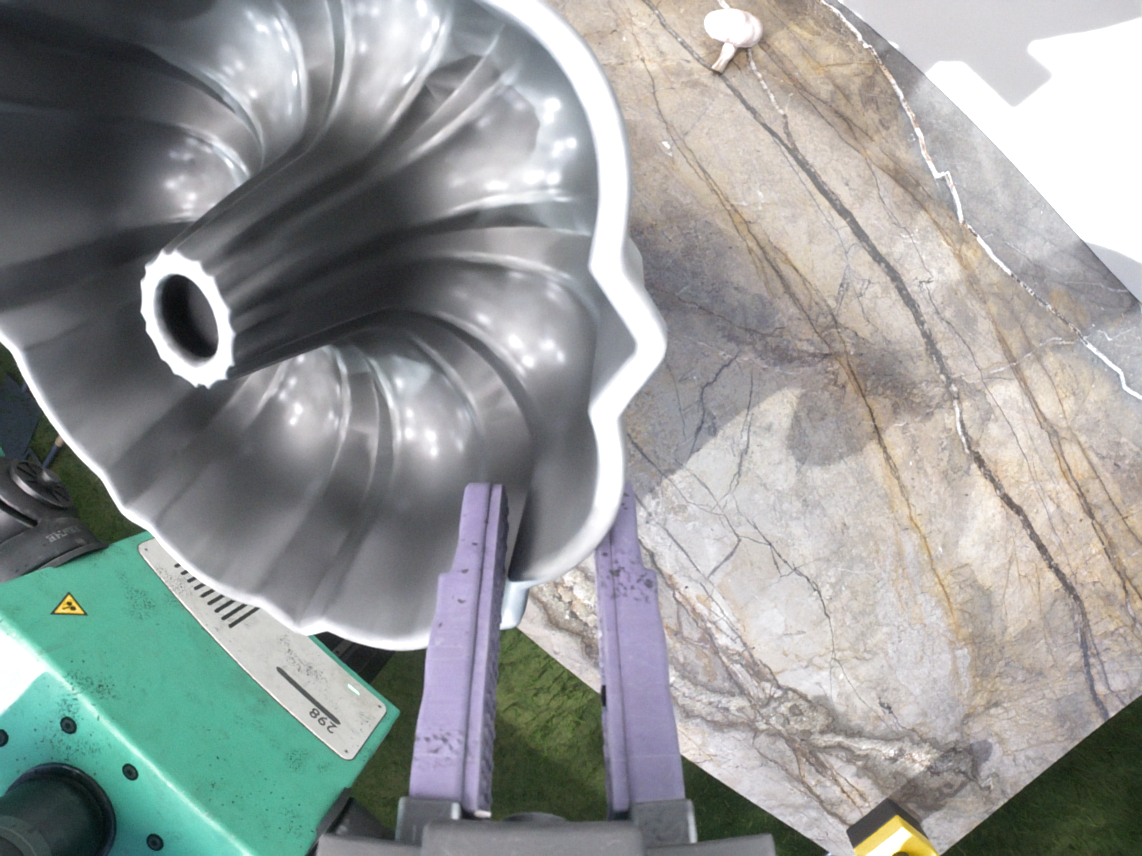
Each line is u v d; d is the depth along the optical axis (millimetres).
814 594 558
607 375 135
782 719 573
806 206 527
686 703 581
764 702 573
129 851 261
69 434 203
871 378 535
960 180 506
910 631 552
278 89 200
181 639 341
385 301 207
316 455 272
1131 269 472
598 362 149
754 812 1398
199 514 233
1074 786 1297
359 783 1507
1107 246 474
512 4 93
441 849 68
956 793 562
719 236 538
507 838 70
